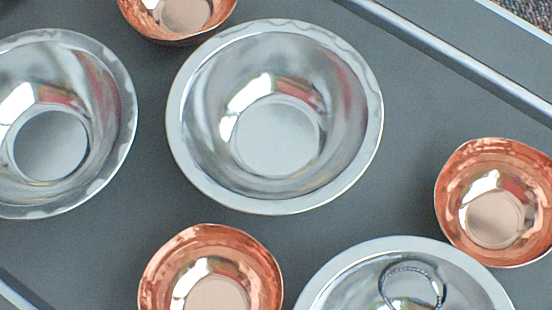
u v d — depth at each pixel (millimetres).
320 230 1031
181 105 1014
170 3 1161
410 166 1058
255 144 1067
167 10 1157
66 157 1071
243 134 1073
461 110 1084
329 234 1029
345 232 1029
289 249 1024
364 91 1011
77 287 1016
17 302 1005
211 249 1005
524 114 1078
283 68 1078
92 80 1072
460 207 1030
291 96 1087
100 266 1025
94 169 1043
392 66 1112
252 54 1066
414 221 1030
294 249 1024
